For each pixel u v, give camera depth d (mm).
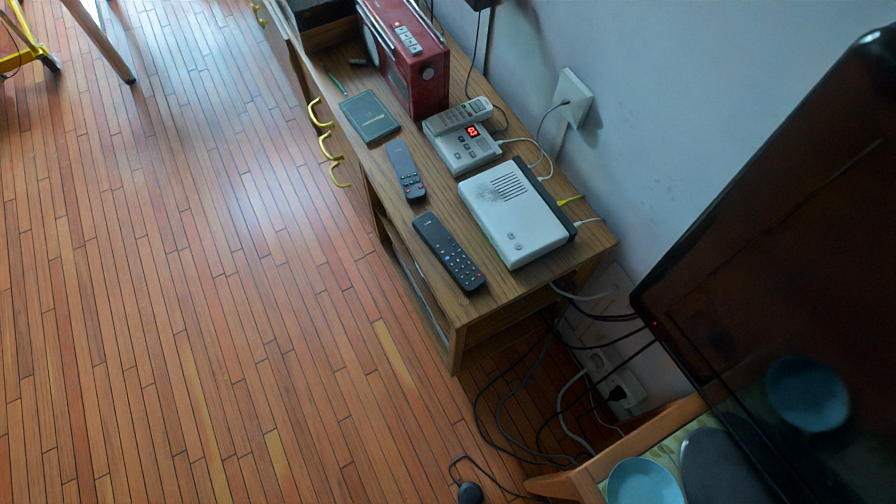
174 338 1374
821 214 394
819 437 520
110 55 1769
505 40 987
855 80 322
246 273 1470
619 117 770
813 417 514
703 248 545
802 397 516
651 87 681
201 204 1600
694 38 585
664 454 732
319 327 1382
